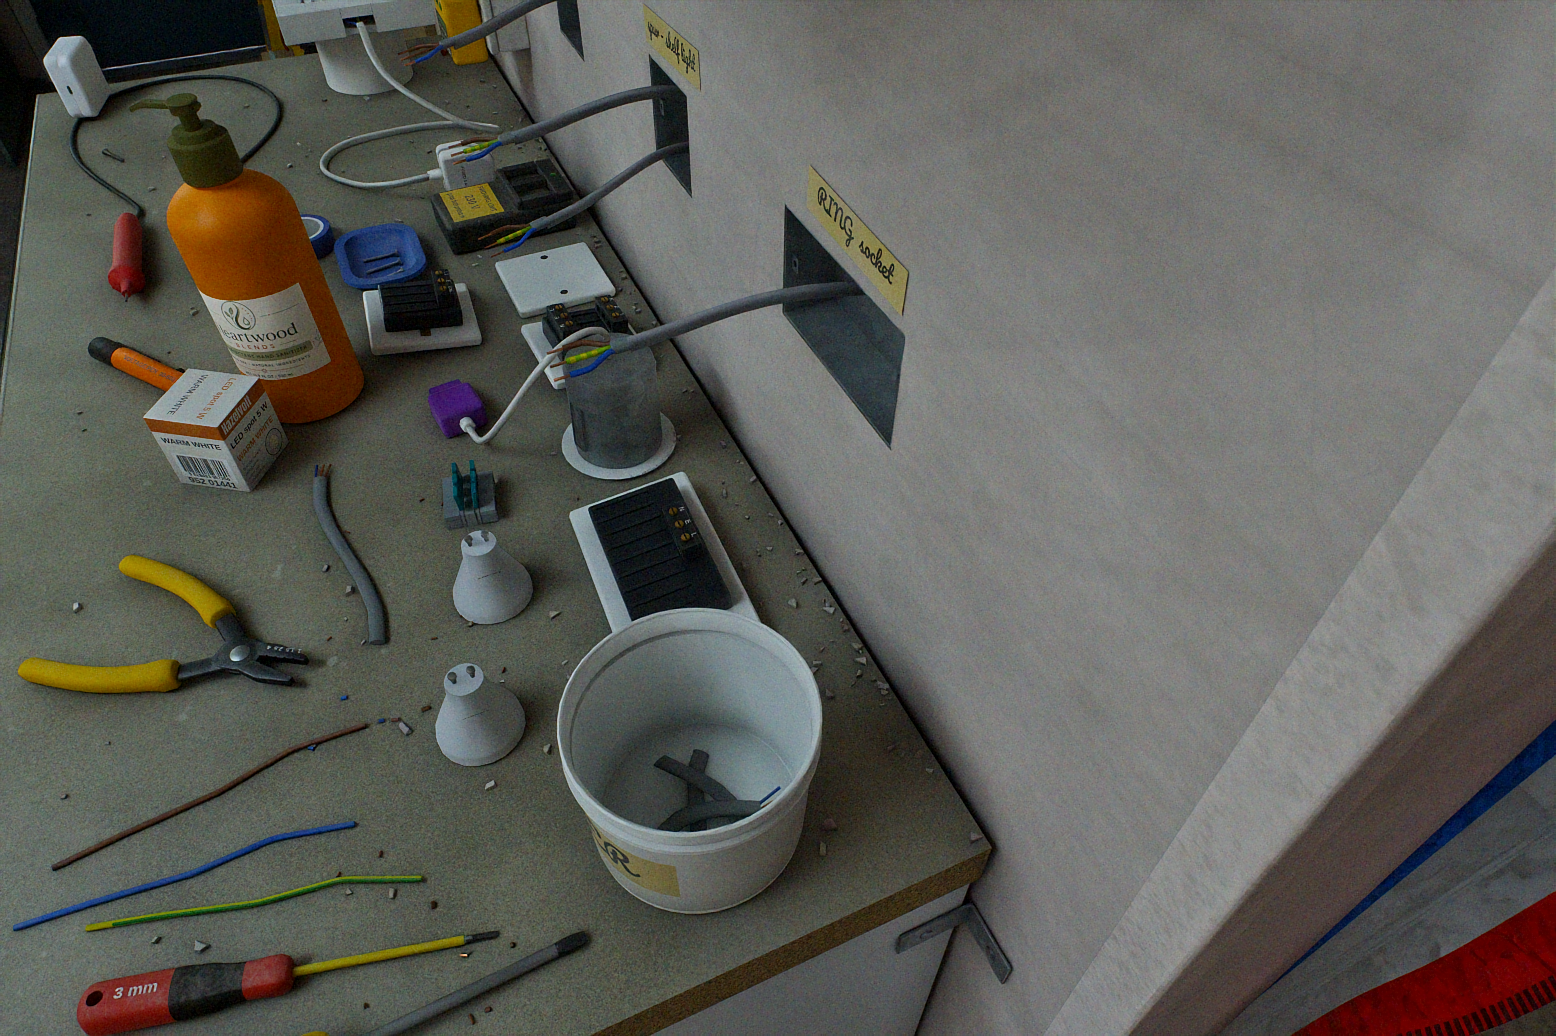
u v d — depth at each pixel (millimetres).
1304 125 240
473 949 488
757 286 620
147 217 957
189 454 683
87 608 630
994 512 432
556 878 513
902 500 516
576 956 486
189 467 693
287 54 2464
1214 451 300
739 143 577
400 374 796
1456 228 214
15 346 815
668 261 788
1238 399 285
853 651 614
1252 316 272
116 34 3248
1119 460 343
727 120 583
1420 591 248
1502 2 193
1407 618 254
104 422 752
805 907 504
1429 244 221
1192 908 381
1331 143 235
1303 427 267
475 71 1199
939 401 448
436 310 809
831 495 609
